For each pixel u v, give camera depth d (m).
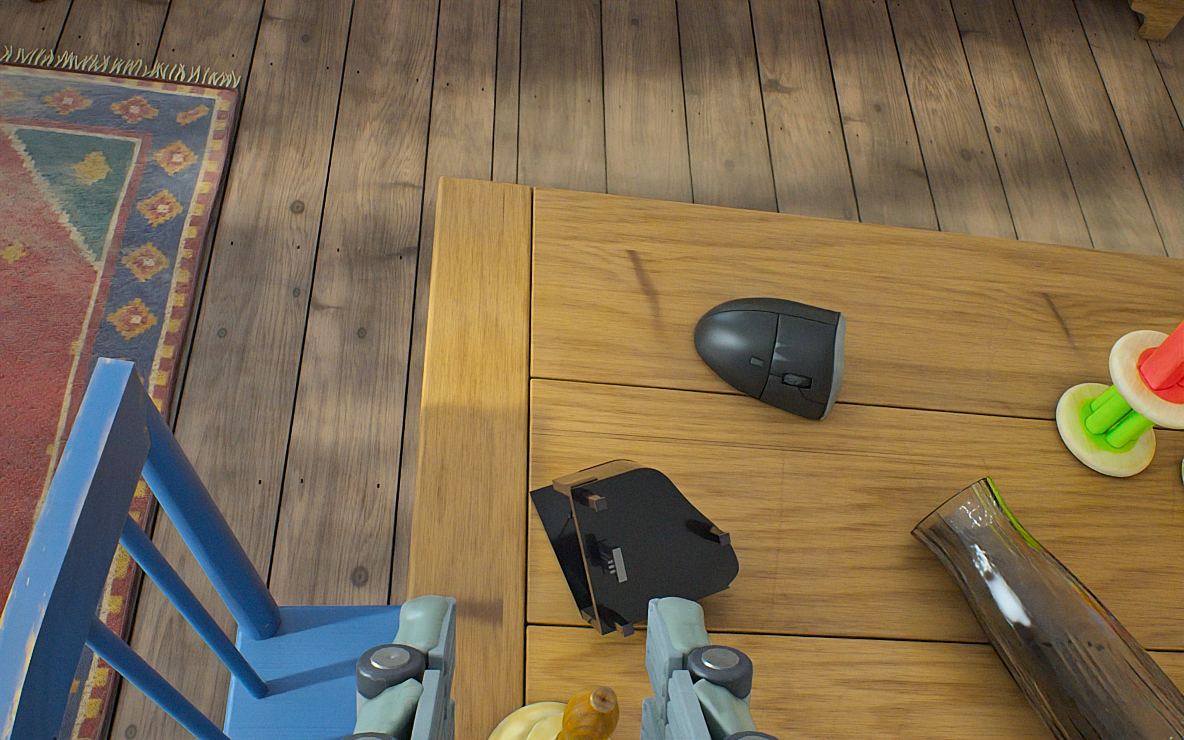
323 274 1.682
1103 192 2.128
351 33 1.964
